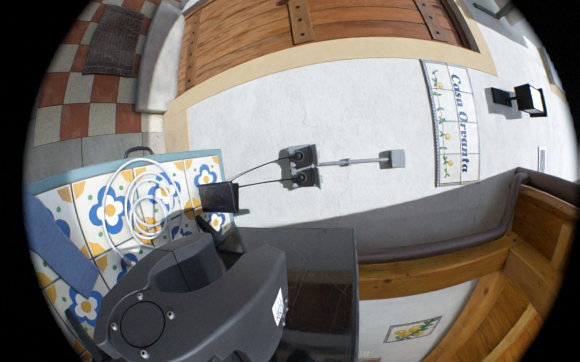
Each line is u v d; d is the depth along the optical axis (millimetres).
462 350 625
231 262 294
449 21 404
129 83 576
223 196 376
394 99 596
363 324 889
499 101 390
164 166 294
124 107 588
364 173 699
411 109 585
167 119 911
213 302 57
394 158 621
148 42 559
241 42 753
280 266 98
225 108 789
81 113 294
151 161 258
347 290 203
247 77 720
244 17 703
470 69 424
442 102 525
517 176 369
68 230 72
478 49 356
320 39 662
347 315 163
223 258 307
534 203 284
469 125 503
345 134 684
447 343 589
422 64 508
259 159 802
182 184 345
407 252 551
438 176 604
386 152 656
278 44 715
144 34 525
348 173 716
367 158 682
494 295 399
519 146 392
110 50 326
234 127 799
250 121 771
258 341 66
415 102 572
